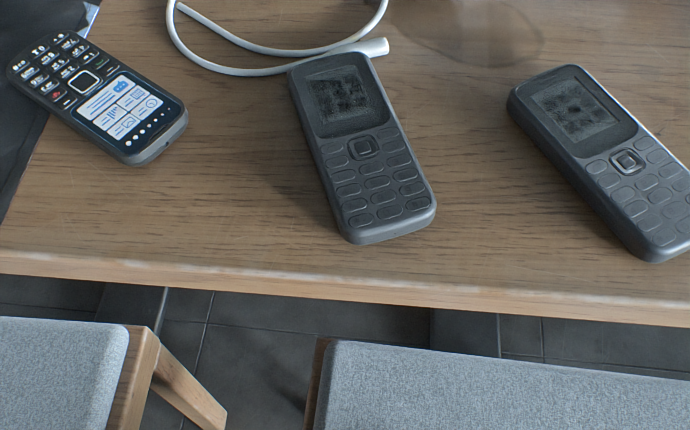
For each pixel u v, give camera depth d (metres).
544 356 1.018
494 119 0.351
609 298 0.291
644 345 1.023
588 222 0.313
